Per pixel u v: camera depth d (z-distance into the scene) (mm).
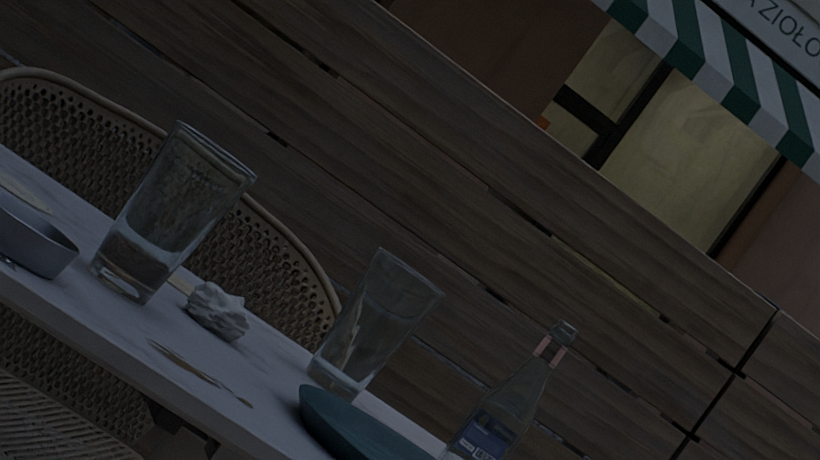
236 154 3159
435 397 3340
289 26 3144
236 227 2967
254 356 2097
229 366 1921
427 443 2408
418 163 3253
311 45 3161
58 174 2829
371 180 3234
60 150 2819
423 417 3340
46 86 2788
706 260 3444
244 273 2969
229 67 3129
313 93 3178
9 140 2758
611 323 3413
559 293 3373
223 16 3111
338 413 2042
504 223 3319
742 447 3537
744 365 3507
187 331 1945
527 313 3362
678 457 3501
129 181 3115
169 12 3084
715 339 3478
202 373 1780
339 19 3167
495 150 3288
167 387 1652
